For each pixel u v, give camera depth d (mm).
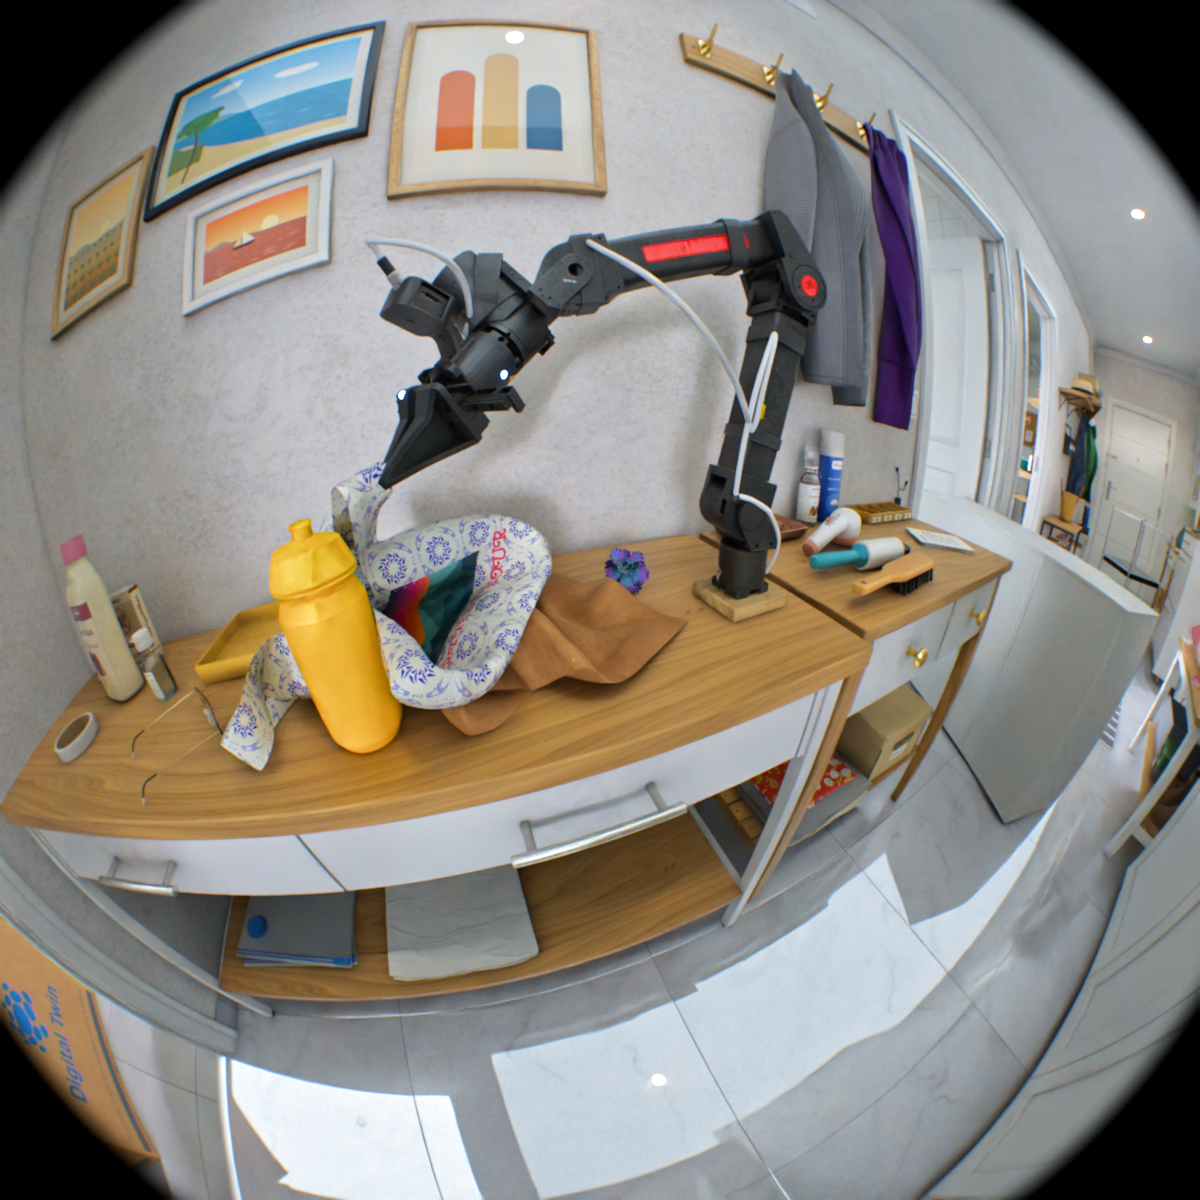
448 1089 420
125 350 268
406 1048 490
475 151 356
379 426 517
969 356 1132
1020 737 779
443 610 429
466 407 277
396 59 206
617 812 389
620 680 360
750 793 848
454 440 308
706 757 398
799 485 767
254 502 483
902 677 565
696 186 478
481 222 428
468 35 208
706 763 403
